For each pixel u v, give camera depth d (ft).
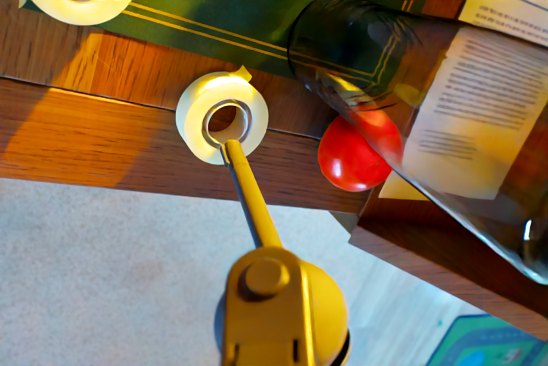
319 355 0.441
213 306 5.003
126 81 0.950
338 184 1.139
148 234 4.231
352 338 6.372
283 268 0.431
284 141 1.178
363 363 6.796
